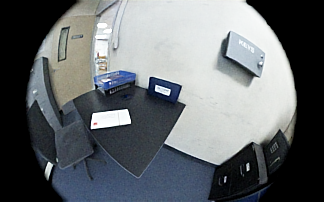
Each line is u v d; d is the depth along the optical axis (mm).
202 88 590
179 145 970
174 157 1014
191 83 615
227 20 229
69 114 1086
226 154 701
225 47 361
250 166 301
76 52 791
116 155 269
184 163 947
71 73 907
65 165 225
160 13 411
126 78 692
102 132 335
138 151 310
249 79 361
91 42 988
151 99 669
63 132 414
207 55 463
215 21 288
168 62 621
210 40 396
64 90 875
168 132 426
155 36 551
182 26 424
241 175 336
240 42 239
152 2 348
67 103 1019
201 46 451
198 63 522
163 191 608
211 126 677
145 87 831
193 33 423
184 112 752
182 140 911
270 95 263
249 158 372
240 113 494
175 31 468
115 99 582
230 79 451
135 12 460
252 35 172
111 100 562
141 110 535
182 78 631
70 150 346
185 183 705
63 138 373
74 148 381
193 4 262
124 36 658
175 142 978
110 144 300
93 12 498
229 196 271
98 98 550
